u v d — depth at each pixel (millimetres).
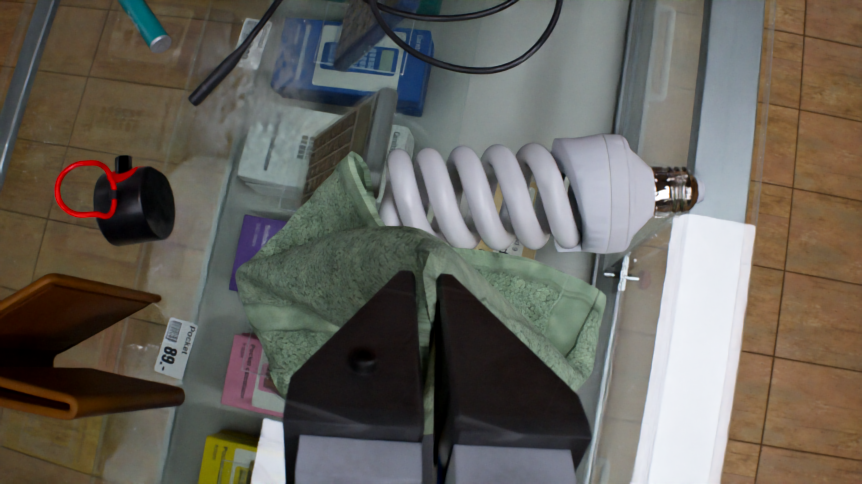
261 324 368
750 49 392
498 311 245
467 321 158
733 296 375
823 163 1303
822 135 1312
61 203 332
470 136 796
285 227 386
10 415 1370
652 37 785
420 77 764
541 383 139
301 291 288
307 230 381
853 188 1289
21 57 439
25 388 279
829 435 1215
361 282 234
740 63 392
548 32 393
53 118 1479
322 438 124
